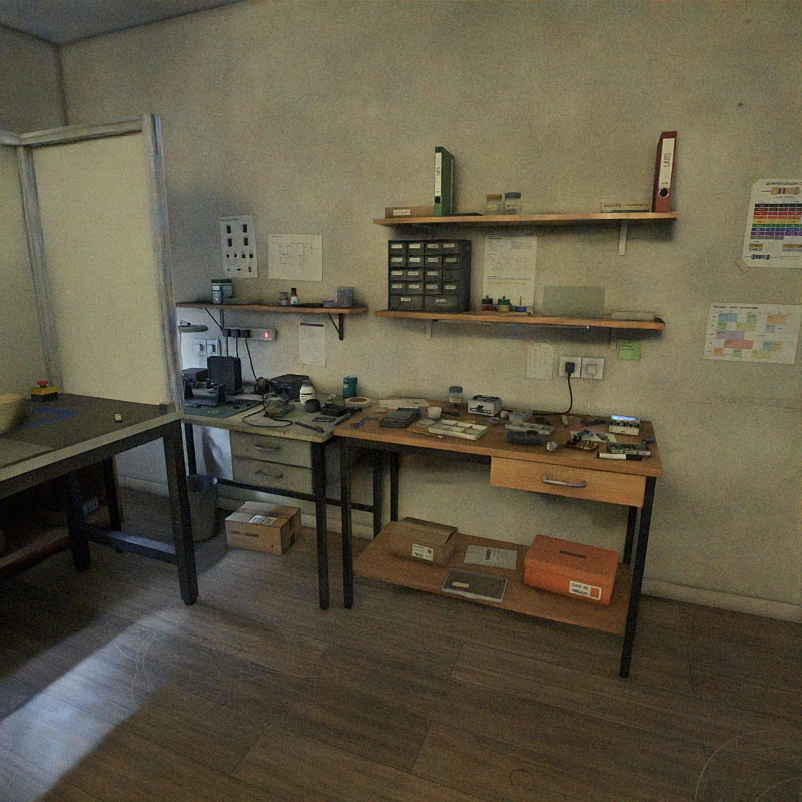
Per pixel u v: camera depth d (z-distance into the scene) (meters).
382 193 2.252
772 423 1.904
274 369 2.651
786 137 1.705
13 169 1.950
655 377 2.017
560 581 1.933
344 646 1.893
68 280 2.045
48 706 1.596
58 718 1.554
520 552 2.231
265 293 2.574
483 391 2.281
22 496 2.743
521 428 1.903
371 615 2.067
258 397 2.458
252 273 2.573
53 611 2.053
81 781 1.357
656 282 1.945
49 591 2.181
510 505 2.349
